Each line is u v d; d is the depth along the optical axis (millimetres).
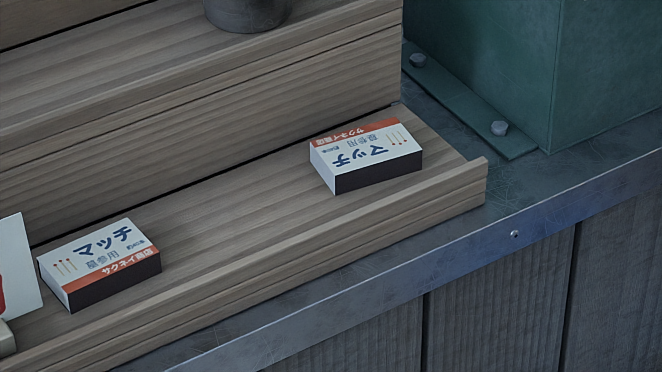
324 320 864
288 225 869
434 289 922
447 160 913
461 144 961
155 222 873
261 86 887
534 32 914
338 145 901
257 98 890
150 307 804
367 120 945
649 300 1069
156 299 806
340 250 864
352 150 897
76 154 838
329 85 917
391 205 867
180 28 900
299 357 885
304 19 906
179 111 862
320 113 926
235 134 896
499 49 954
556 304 1005
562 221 940
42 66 872
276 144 920
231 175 905
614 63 935
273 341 849
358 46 913
